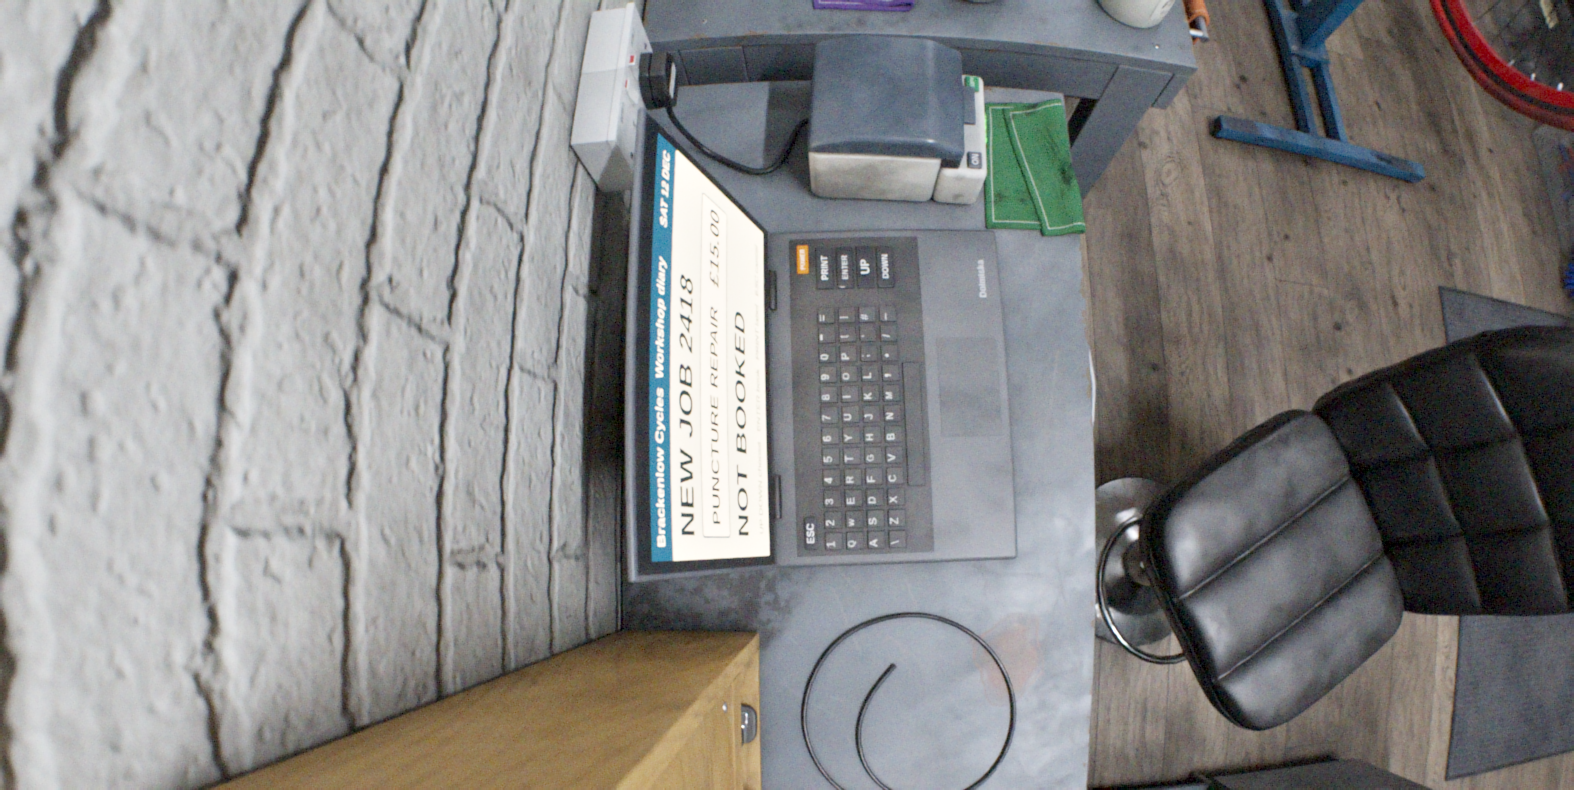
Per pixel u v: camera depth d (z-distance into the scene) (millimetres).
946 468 612
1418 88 1557
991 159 633
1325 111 1524
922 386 613
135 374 141
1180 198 1546
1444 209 1550
